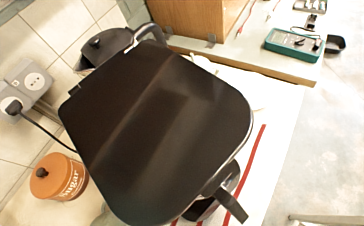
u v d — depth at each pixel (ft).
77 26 1.533
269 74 1.841
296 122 4.221
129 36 1.118
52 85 1.525
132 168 0.481
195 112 0.533
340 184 3.365
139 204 0.429
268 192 1.148
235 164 1.128
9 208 1.443
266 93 1.494
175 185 0.437
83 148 0.546
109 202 0.445
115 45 1.076
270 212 3.400
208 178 0.431
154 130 0.529
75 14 1.479
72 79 1.673
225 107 0.521
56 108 1.627
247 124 0.481
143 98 0.600
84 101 0.651
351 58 4.812
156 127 0.533
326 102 4.311
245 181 1.210
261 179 1.199
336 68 4.747
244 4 2.322
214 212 1.151
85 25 1.594
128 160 0.496
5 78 1.179
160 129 0.527
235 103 0.521
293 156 3.847
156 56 0.696
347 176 3.406
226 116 0.506
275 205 3.444
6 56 1.165
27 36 1.234
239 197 1.166
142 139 0.521
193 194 0.418
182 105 0.554
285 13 2.179
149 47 0.735
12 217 1.394
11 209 1.435
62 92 1.629
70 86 1.680
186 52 2.238
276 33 1.886
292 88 1.506
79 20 1.529
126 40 1.094
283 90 1.514
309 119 4.189
